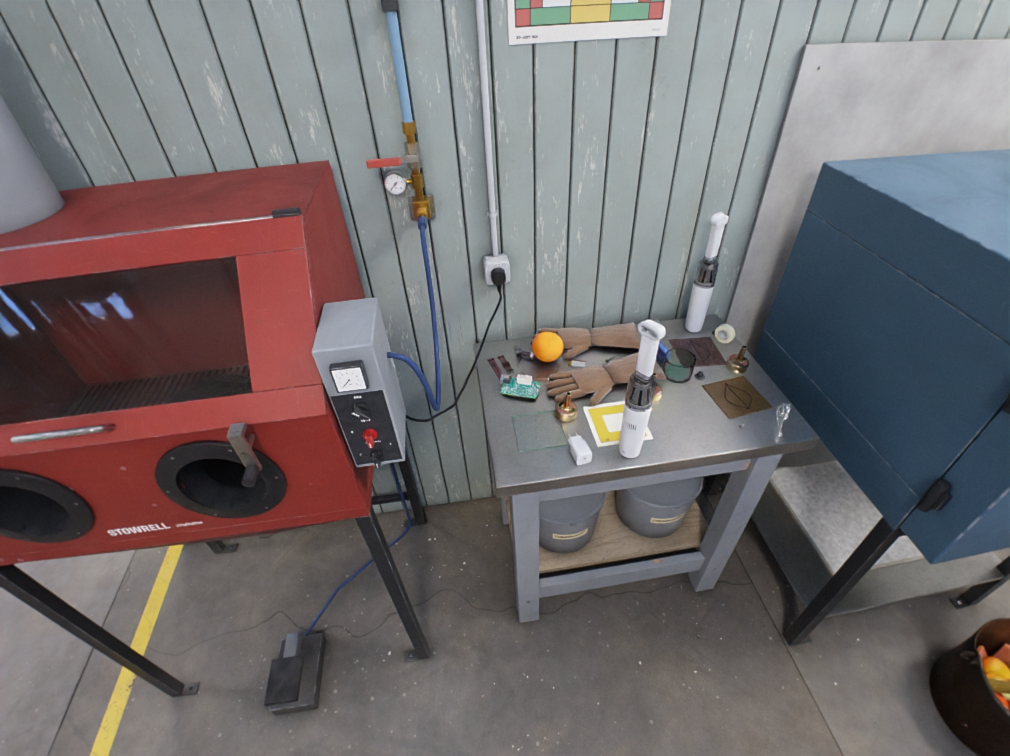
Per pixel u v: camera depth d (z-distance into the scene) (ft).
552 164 4.028
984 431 2.907
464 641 5.457
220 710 5.002
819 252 4.107
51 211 3.059
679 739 4.663
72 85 3.177
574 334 4.867
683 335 4.919
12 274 2.611
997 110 4.194
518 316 4.972
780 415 4.001
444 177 3.970
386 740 4.764
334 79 3.409
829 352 4.146
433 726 4.843
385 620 5.668
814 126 4.075
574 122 3.841
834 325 4.048
